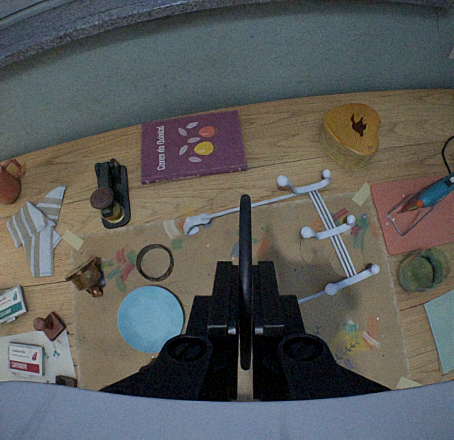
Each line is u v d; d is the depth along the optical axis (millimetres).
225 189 658
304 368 67
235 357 84
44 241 636
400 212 618
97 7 458
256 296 95
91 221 650
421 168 654
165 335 561
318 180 655
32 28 459
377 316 555
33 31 454
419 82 733
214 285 99
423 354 521
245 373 536
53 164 707
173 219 642
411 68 681
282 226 625
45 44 448
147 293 583
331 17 534
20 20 473
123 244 629
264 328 80
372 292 571
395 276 578
